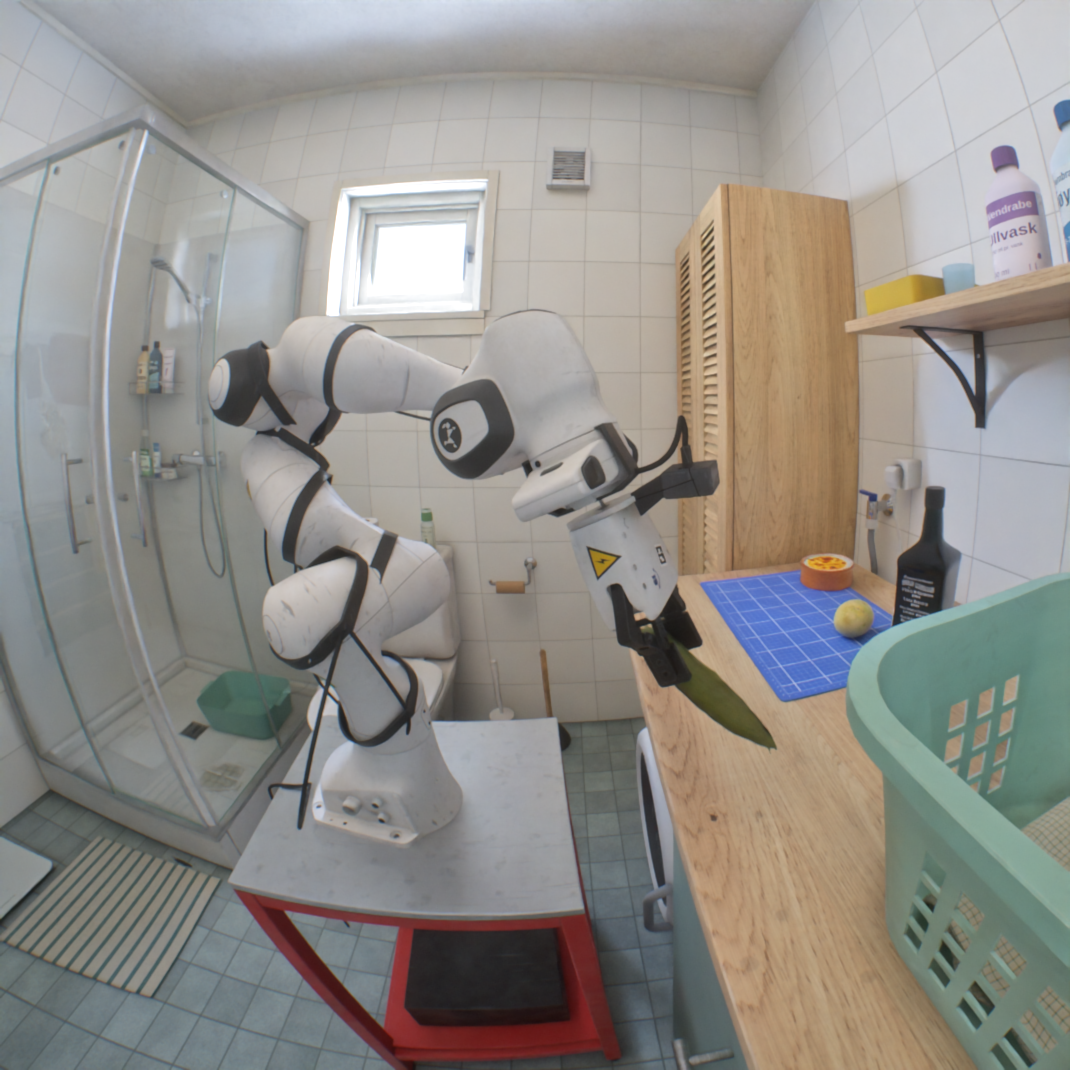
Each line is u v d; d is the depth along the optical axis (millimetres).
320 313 1402
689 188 1670
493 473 413
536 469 383
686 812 346
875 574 997
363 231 1550
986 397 724
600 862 889
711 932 206
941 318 617
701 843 305
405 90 1462
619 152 1622
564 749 1392
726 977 162
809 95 1290
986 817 112
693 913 261
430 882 313
